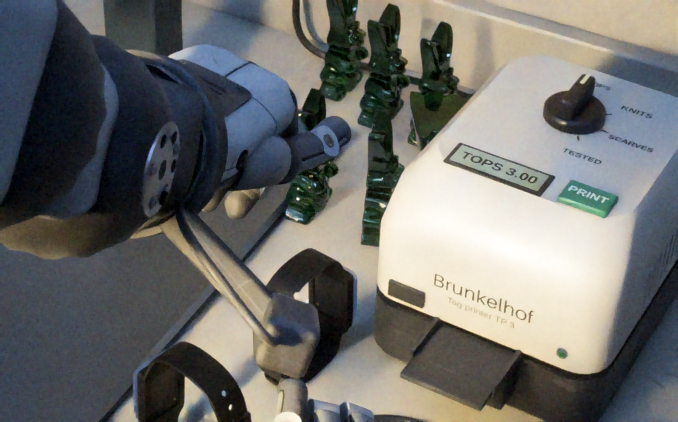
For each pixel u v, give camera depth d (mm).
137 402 876
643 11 1129
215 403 826
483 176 894
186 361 839
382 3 1204
